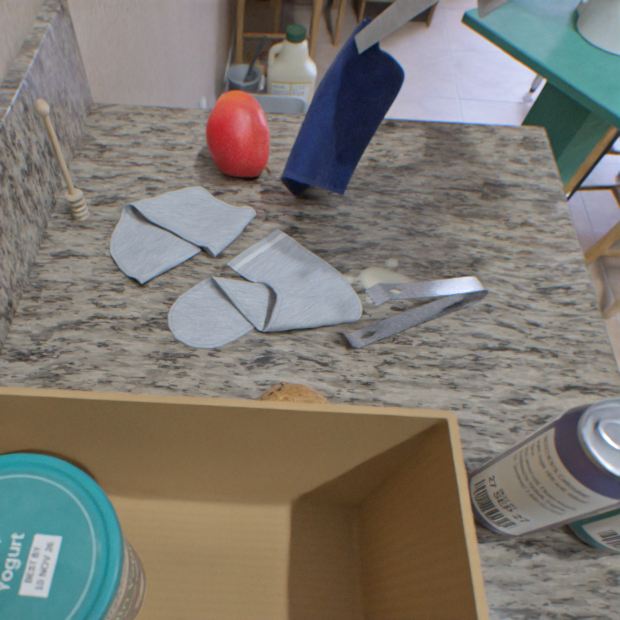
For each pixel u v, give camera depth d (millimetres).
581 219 1753
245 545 324
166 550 323
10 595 182
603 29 567
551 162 498
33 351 399
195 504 336
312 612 305
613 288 1610
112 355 397
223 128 433
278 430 223
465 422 367
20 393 206
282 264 435
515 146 509
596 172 1865
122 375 388
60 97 463
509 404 373
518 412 370
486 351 395
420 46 2262
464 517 181
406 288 361
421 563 218
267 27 2346
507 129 522
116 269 438
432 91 2105
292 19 2376
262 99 1846
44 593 182
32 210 428
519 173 490
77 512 196
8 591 183
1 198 376
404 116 2028
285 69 1791
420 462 226
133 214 464
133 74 749
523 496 271
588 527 307
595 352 394
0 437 257
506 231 455
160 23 885
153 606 307
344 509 334
